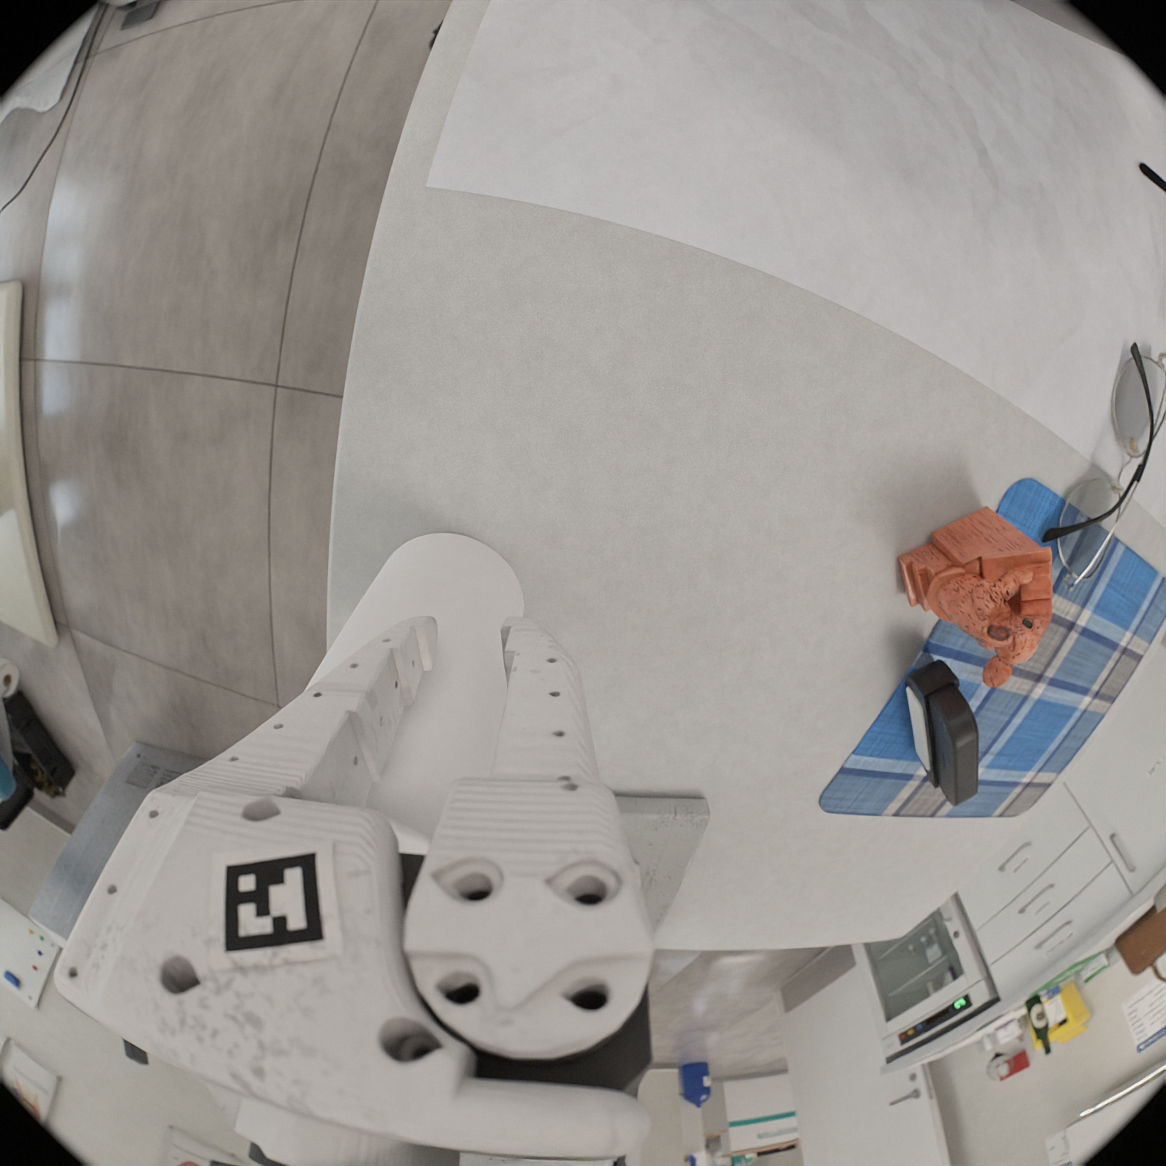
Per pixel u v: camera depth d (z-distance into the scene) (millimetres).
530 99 125
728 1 101
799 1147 4988
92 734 1584
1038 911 996
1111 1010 779
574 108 127
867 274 152
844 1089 1666
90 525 1139
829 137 127
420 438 183
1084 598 214
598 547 204
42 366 893
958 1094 1180
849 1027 1883
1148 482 180
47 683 1462
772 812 285
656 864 284
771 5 100
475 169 138
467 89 122
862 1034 1776
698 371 172
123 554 1188
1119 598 214
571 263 155
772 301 159
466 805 52
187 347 936
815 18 101
